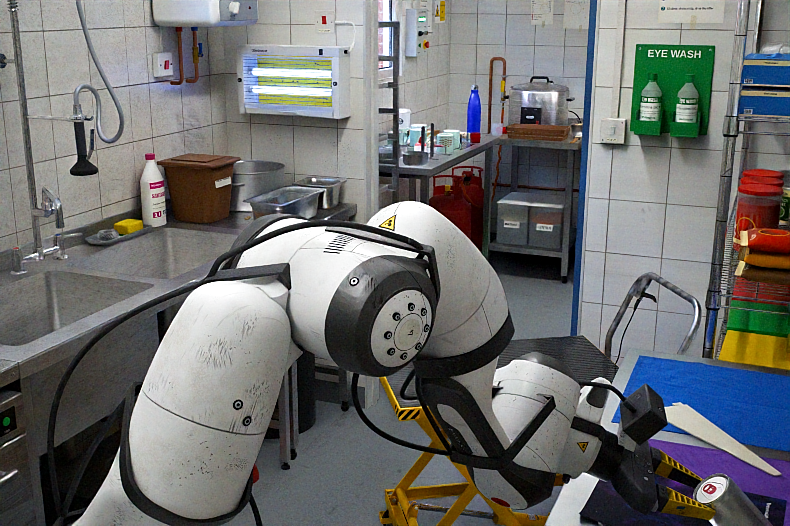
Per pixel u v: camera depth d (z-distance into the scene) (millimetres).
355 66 3646
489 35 6306
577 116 6171
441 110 6403
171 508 737
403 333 757
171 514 736
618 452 1173
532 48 6217
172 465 733
